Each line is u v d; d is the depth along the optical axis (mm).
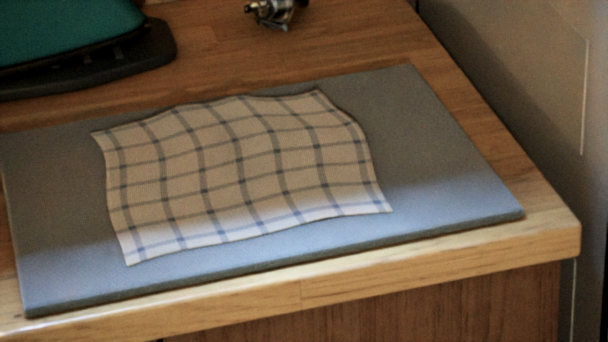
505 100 1226
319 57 1246
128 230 1003
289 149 1089
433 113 1129
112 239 996
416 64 1224
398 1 1339
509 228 998
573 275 1136
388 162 1067
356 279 973
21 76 1217
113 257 977
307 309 1002
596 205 1065
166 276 954
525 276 1038
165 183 1056
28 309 933
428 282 991
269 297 962
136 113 1155
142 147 1104
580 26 1036
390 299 1017
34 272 966
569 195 1116
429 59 1231
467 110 1149
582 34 1034
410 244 987
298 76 1217
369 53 1247
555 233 997
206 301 950
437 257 982
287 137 1104
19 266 974
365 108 1142
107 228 1009
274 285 958
